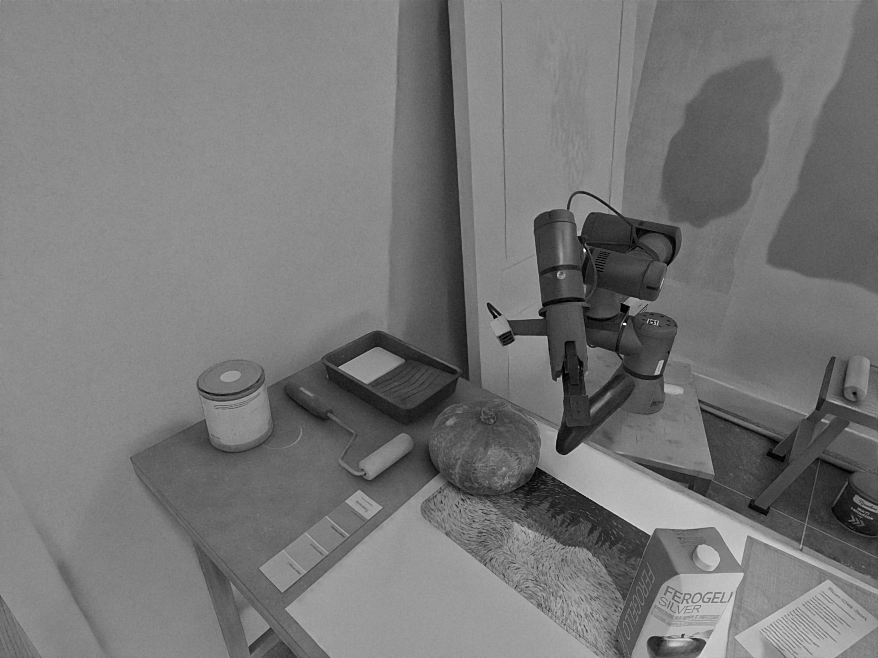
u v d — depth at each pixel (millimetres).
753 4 1724
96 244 722
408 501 767
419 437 893
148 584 1000
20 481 752
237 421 820
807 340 1988
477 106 1053
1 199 624
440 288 1438
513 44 1105
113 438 841
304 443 872
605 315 1073
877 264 1763
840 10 1594
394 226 1198
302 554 683
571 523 739
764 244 1963
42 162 642
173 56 715
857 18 1576
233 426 823
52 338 720
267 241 940
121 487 882
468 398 997
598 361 1299
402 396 942
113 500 879
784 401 2125
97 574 905
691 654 519
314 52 882
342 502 762
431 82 1129
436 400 958
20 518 757
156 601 1030
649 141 2094
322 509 750
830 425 1567
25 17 584
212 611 1168
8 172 620
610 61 1484
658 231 902
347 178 1037
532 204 1315
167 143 749
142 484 913
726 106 1879
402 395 945
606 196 1673
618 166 1693
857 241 1776
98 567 901
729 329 2162
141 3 665
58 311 714
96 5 630
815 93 1705
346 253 1107
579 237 780
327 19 880
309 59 880
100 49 648
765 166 1869
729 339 2177
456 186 1332
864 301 1826
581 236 813
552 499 777
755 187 1913
